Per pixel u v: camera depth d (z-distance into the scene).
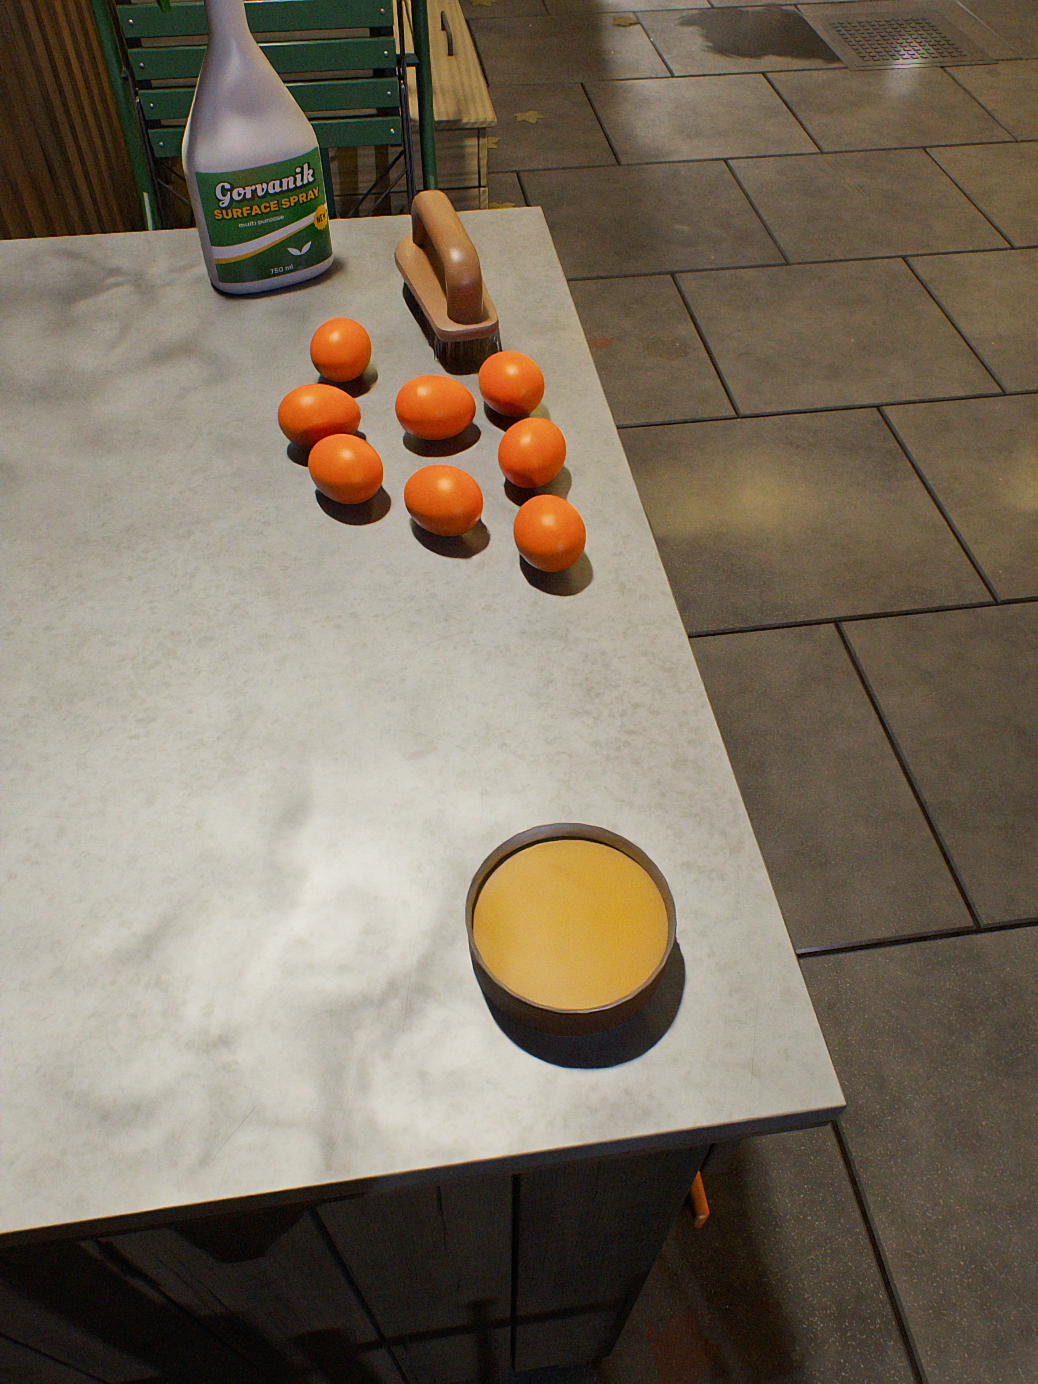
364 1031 0.467
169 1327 0.679
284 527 0.681
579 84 3.339
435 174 1.757
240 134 0.775
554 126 3.136
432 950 0.493
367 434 0.745
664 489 2.063
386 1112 0.445
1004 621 1.839
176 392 0.776
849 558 1.940
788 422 2.206
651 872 0.488
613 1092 0.451
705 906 0.508
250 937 0.496
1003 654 1.789
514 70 3.407
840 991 1.401
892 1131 1.286
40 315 0.842
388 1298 0.710
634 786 0.553
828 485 2.075
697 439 2.166
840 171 2.959
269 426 0.750
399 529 0.681
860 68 3.434
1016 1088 1.320
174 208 2.523
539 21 3.692
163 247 0.913
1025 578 1.910
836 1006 1.388
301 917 0.503
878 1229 1.215
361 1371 0.920
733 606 1.858
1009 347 2.392
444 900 0.509
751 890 0.514
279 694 0.591
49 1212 0.419
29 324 0.833
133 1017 0.471
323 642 0.617
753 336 2.413
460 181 2.015
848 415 2.223
